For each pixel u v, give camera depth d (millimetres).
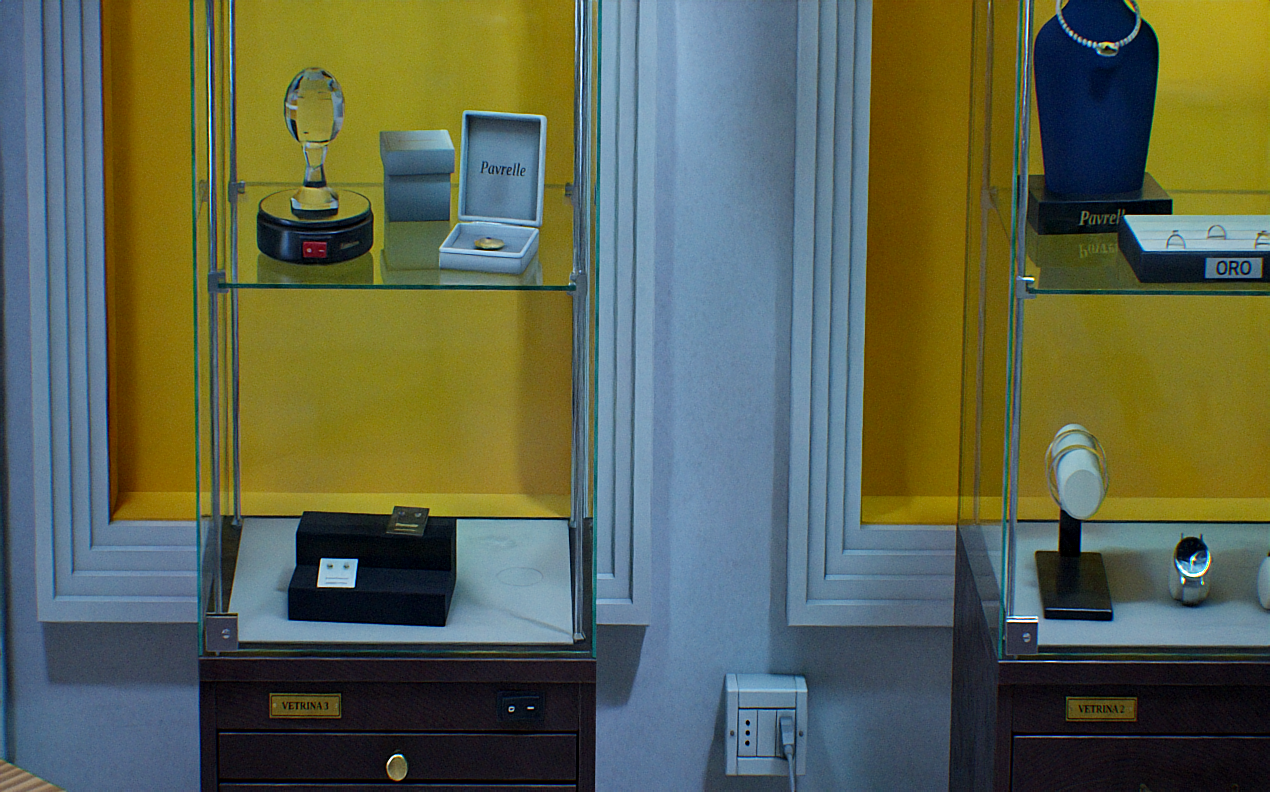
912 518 4481
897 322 4502
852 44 4331
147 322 4474
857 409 4426
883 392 4519
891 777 4537
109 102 4391
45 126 4313
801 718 4469
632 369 4395
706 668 4502
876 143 4456
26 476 4428
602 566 4449
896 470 4539
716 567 4476
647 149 4335
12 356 4398
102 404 4397
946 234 4482
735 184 4382
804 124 4334
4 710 4456
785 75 4358
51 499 4399
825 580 4454
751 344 4422
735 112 4365
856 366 4415
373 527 4136
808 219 4357
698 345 4420
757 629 4494
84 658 4476
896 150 4459
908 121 4452
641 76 4317
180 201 4445
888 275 4490
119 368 4484
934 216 4477
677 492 4456
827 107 4338
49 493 4397
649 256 4361
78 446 4400
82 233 4348
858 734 4524
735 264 4402
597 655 4494
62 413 4385
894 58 4436
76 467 4405
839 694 4513
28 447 4421
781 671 4505
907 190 4469
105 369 4388
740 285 4407
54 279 4352
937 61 4439
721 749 4523
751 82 4358
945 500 4536
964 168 4466
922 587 4460
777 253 4401
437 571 4117
